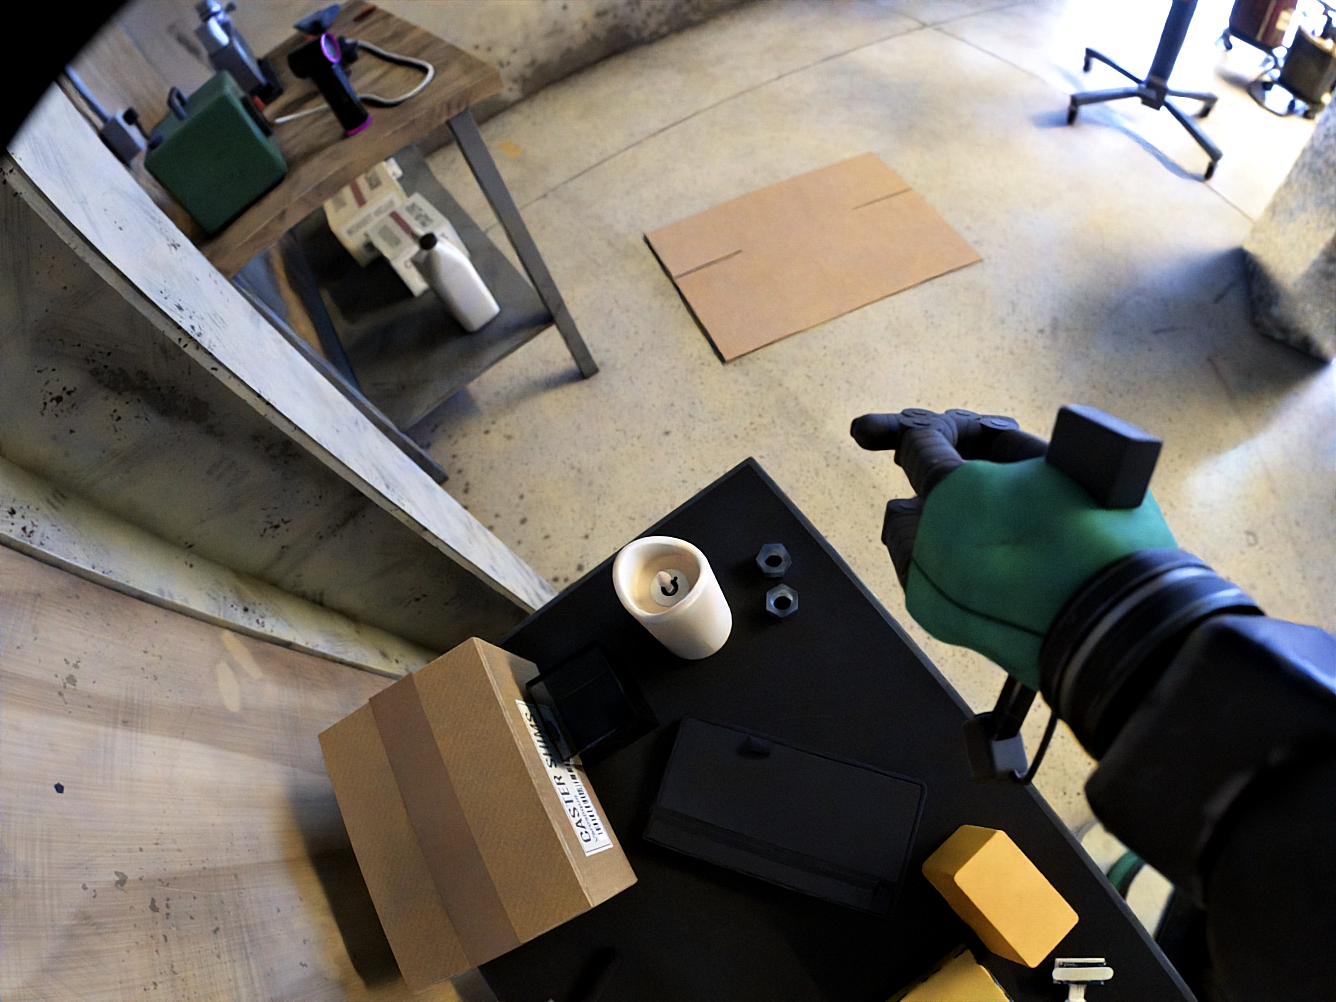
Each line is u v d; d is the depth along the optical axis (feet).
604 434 5.133
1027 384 4.820
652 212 5.928
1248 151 5.571
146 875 1.001
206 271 1.318
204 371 1.383
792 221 5.629
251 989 1.080
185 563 1.719
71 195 0.661
